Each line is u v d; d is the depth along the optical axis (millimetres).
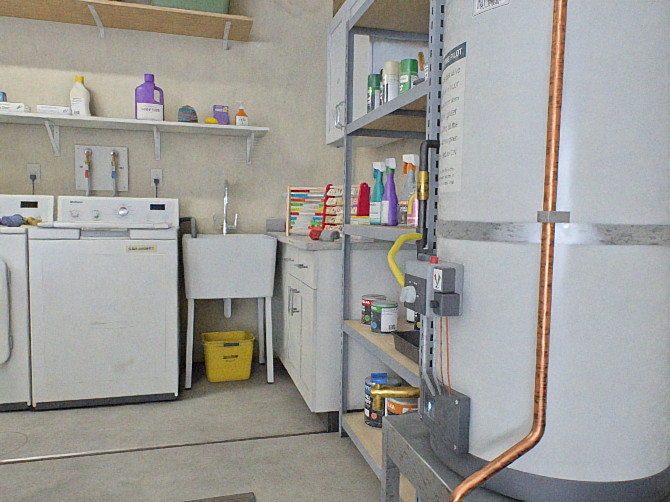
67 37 3234
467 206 1086
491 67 1026
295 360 2815
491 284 1045
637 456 1005
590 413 985
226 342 3146
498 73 1016
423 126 2272
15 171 3220
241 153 3551
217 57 3463
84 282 2661
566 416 992
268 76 3556
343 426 2377
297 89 3612
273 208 3636
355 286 2442
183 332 3549
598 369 978
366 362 2486
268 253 3048
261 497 1898
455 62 1117
